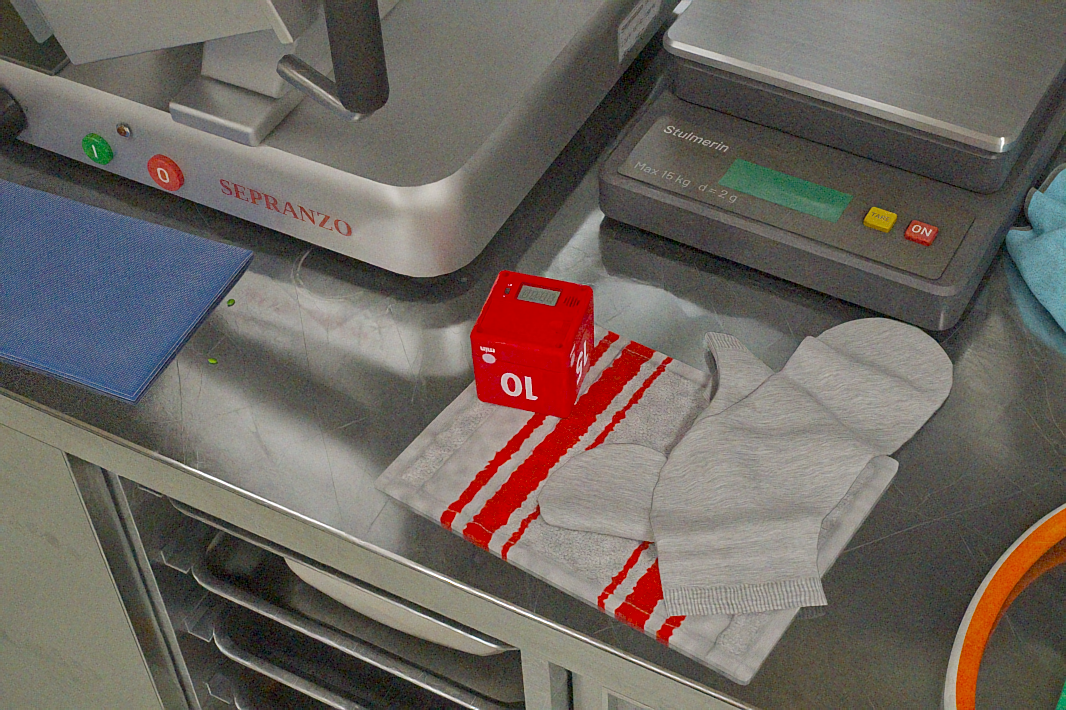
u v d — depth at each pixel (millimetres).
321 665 1393
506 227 1164
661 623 927
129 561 1288
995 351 1062
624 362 1064
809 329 1083
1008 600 932
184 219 1185
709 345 1063
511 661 1275
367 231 1088
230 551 1338
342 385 1068
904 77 1098
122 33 1045
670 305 1104
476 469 1009
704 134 1151
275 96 1098
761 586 938
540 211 1174
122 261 1153
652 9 1250
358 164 1081
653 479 990
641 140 1150
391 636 1296
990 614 910
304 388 1067
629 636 927
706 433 990
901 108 1076
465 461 1014
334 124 1111
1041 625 920
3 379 1085
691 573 946
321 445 1034
